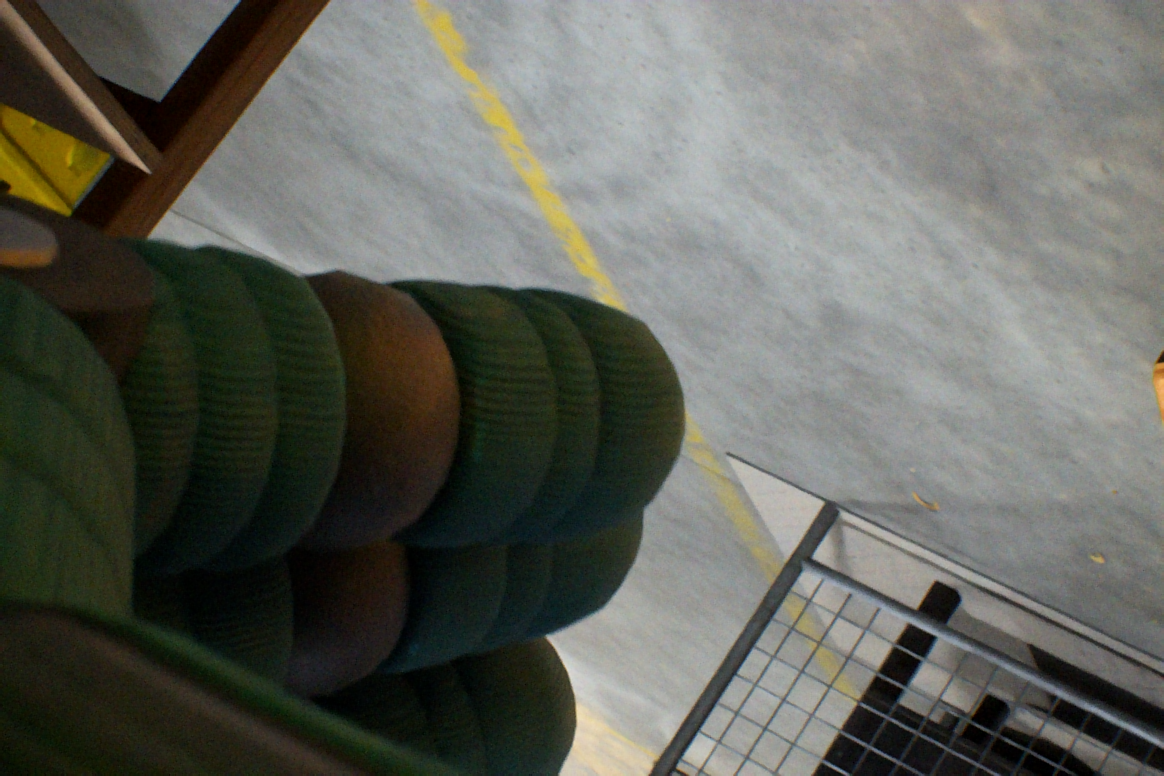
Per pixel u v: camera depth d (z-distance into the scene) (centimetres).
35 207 8.8
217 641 10.4
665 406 10.5
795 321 275.7
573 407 10.1
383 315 9.4
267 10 181.2
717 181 252.2
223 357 8.6
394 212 338.2
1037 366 242.6
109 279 8.3
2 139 362.0
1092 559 284.7
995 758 314.6
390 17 268.9
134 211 176.7
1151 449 243.0
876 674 316.3
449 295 10.0
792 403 303.4
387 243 355.1
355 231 360.3
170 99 179.9
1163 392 58.2
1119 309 218.3
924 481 298.2
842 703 444.3
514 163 287.4
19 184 376.0
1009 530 294.5
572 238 299.2
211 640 10.4
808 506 338.9
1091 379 236.8
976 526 301.2
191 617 10.4
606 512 10.5
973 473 284.0
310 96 313.9
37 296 7.8
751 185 247.3
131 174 177.1
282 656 10.7
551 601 12.1
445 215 324.1
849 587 323.7
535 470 9.9
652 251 284.9
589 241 296.1
